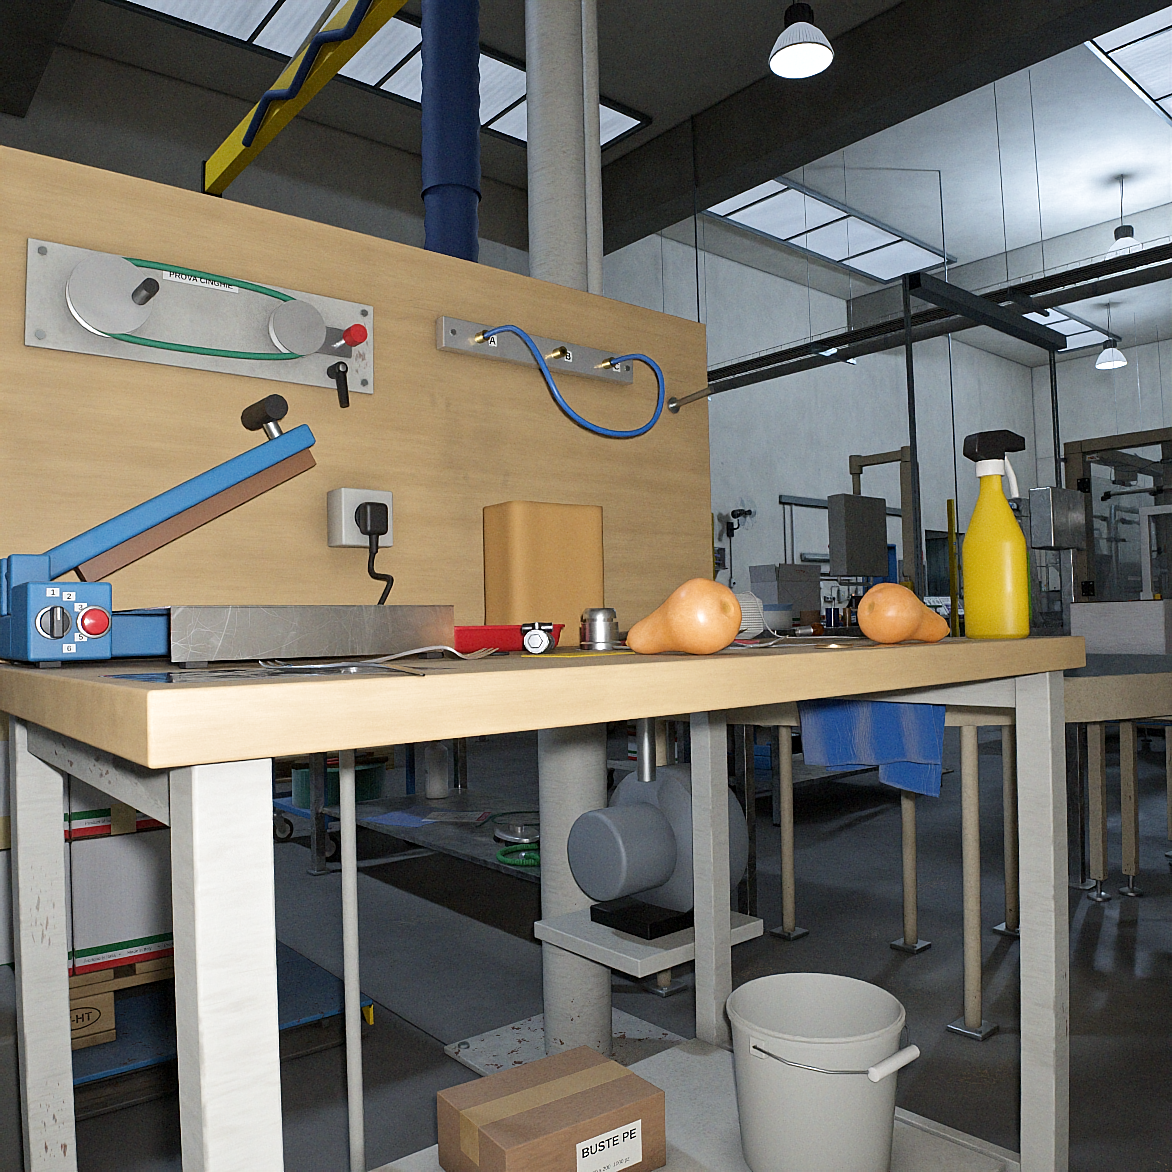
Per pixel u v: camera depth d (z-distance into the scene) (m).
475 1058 1.898
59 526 1.017
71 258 1.028
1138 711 2.057
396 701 0.564
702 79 8.837
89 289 1.005
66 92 7.924
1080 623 2.560
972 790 1.991
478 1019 2.129
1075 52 8.342
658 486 1.605
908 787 1.438
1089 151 10.216
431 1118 1.687
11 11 6.304
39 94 7.783
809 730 1.522
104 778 0.695
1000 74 7.432
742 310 13.546
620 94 9.081
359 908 3.006
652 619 0.855
